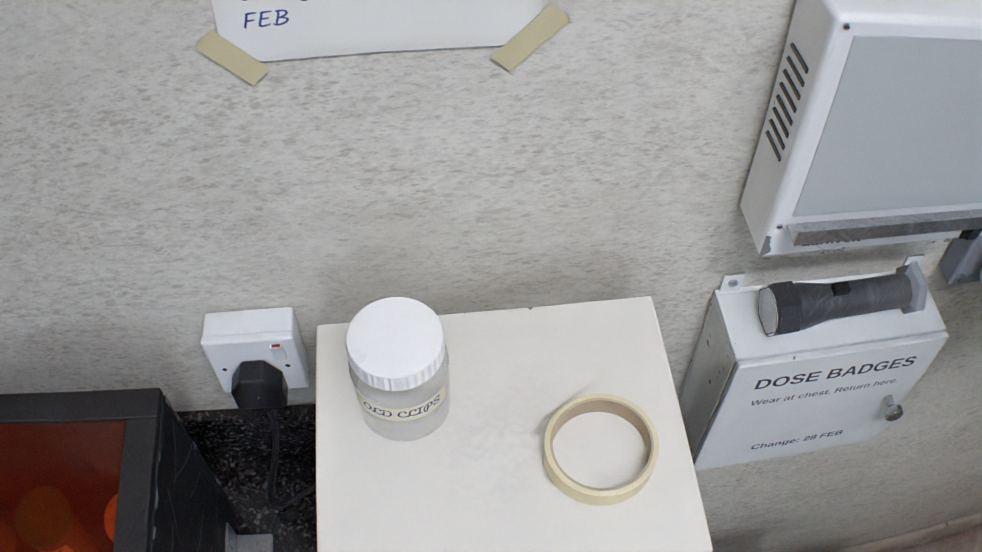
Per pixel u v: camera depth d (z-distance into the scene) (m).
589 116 0.616
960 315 0.905
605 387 0.653
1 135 0.560
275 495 0.909
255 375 0.737
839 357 0.755
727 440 0.862
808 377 0.777
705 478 1.164
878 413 0.869
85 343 0.770
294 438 0.909
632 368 0.664
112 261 0.683
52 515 0.775
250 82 0.554
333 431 0.630
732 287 0.794
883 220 0.638
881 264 0.802
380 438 0.627
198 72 0.546
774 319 0.767
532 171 0.655
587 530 0.579
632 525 0.580
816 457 1.167
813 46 0.522
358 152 0.621
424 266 0.730
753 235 0.672
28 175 0.595
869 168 0.594
